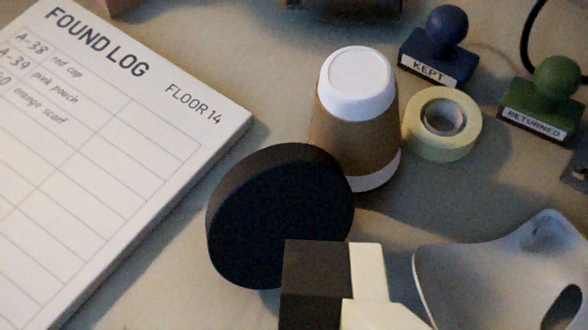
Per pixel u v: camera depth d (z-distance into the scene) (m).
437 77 0.528
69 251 0.453
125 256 0.461
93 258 0.450
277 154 0.404
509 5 0.582
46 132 0.500
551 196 0.490
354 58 0.416
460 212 0.483
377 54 0.416
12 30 0.549
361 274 0.095
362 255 0.100
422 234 0.475
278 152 0.406
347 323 0.089
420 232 0.475
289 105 0.529
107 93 0.518
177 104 0.513
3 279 0.443
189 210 0.484
